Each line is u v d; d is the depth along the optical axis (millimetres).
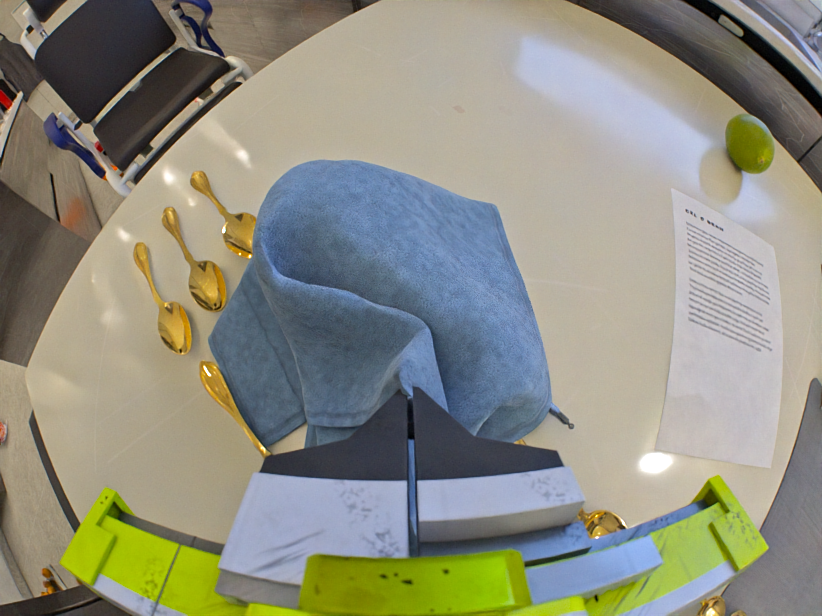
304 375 188
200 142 273
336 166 168
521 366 162
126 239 247
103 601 308
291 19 850
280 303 158
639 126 243
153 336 214
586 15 318
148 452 187
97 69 576
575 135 240
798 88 188
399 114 257
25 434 970
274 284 148
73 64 488
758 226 205
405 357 136
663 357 183
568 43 289
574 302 199
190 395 198
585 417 178
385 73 278
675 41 309
